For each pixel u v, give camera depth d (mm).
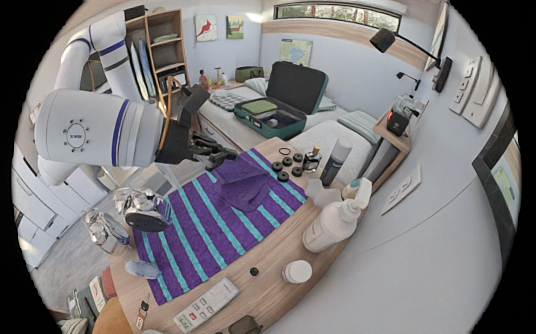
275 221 346
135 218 211
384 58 794
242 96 1483
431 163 132
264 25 1473
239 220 342
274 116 1041
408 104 490
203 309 193
